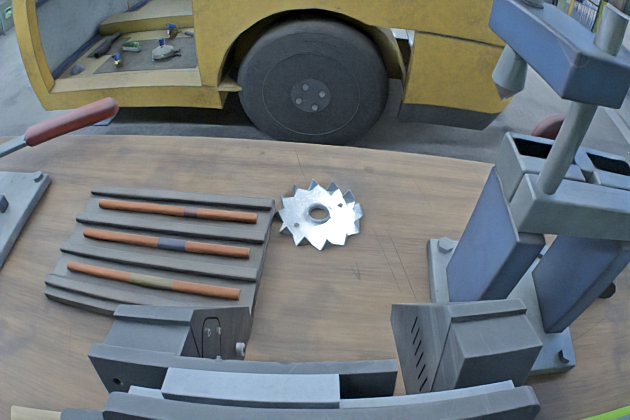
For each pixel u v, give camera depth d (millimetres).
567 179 173
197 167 381
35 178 340
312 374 83
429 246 311
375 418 71
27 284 274
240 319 170
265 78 1486
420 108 1554
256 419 72
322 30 1334
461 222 343
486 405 71
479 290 217
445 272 291
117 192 329
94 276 274
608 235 171
